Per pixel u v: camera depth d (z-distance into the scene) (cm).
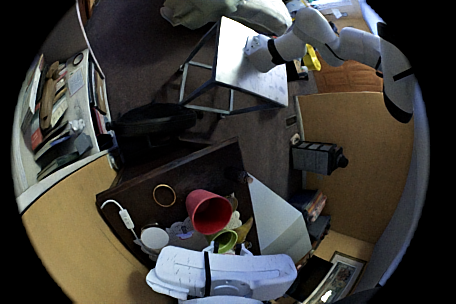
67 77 26.1
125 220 27.6
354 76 145.5
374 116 84.0
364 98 89.2
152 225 29.3
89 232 16.6
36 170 12.1
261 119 154.5
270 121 162.6
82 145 33.8
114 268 16.8
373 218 96.6
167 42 91.9
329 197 179.8
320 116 159.1
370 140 98.6
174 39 94.3
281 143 177.8
